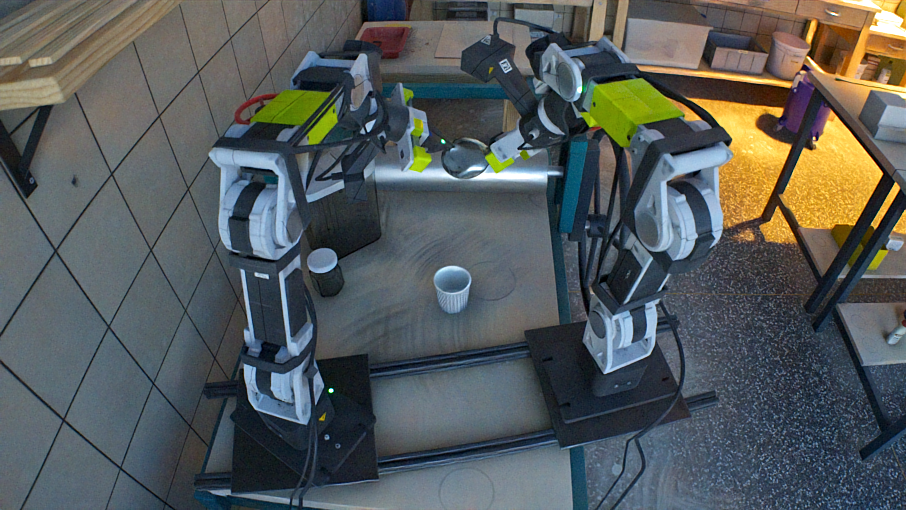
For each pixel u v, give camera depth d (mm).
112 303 650
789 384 1720
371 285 922
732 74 3099
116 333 658
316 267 845
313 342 609
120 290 669
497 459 692
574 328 818
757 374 1763
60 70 297
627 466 1549
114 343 652
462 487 664
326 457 658
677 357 1837
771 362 1796
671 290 2069
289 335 579
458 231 1018
